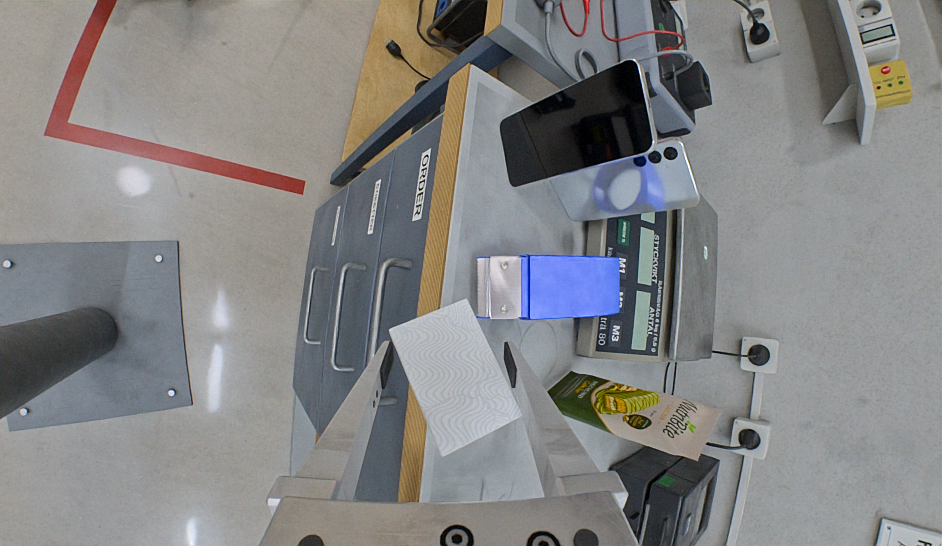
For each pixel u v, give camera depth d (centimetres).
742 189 62.2
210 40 84.8
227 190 90.6
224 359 89.5
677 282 43.8
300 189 104.1
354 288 55.3
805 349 49.5
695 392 64.5
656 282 44.0
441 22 111.7
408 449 31.6
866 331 42.1
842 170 47.2
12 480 53.0
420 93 58.4
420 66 115.8
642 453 55.0
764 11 55.6
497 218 35.5
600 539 7.0
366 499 41.2
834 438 43.0
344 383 53.3
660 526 41.2
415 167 42.9
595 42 49.9
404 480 31.4
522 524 7.5
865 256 43.5
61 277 63.5
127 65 71.6
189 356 83.6
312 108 105.8
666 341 45.0
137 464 72.7
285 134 100.7
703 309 50.0
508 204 36.5
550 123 30.4
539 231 39.6
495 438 35.1
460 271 32.5
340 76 111.3
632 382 54.5
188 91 82.4
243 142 92.9
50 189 62.1
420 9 114.5
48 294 61.4
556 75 44.7
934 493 30.0
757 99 60.3
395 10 109.1
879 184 42.2
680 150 28.1
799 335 50.7
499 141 35.9
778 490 48.0
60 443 61.4
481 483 33.8
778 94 56.8
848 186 46.3
